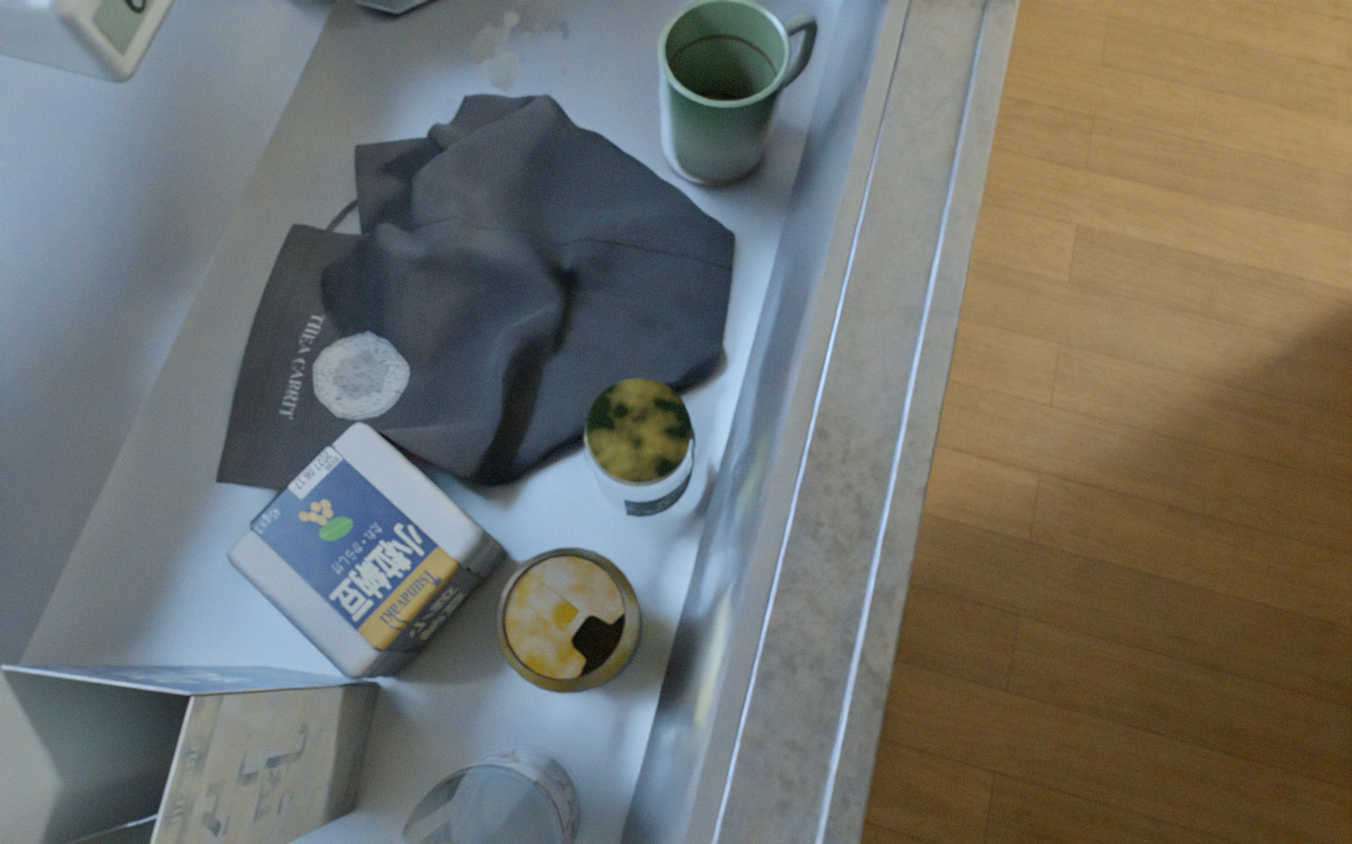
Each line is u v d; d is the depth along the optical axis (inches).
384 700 19.41
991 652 44.67
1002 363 49.37
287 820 15.26
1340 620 45.21
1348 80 55.13
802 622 12.13
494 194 22.36
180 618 19.92
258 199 23.03
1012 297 50.59
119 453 20.81
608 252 22.12
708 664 13.06
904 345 13.37
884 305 13.57
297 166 23.45
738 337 21.91
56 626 19.75
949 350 13.19
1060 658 44.60
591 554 15.72
